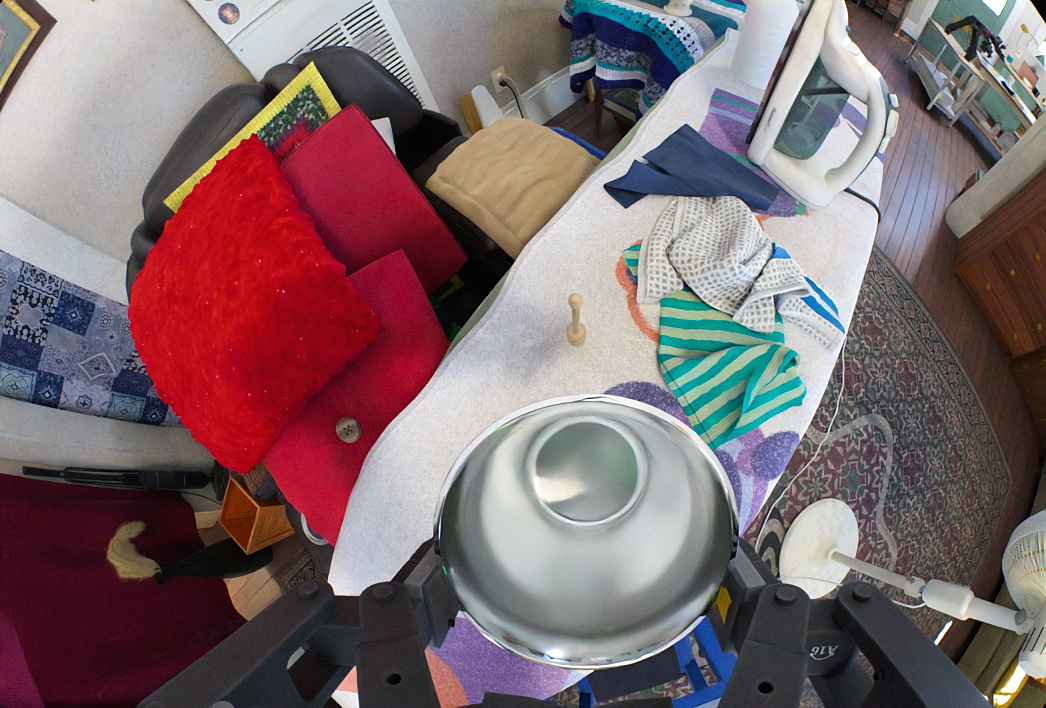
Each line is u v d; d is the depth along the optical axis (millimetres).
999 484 643
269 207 351
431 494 370
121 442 957
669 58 768
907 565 780
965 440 800
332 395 495
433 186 660
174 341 342
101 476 799
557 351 379
